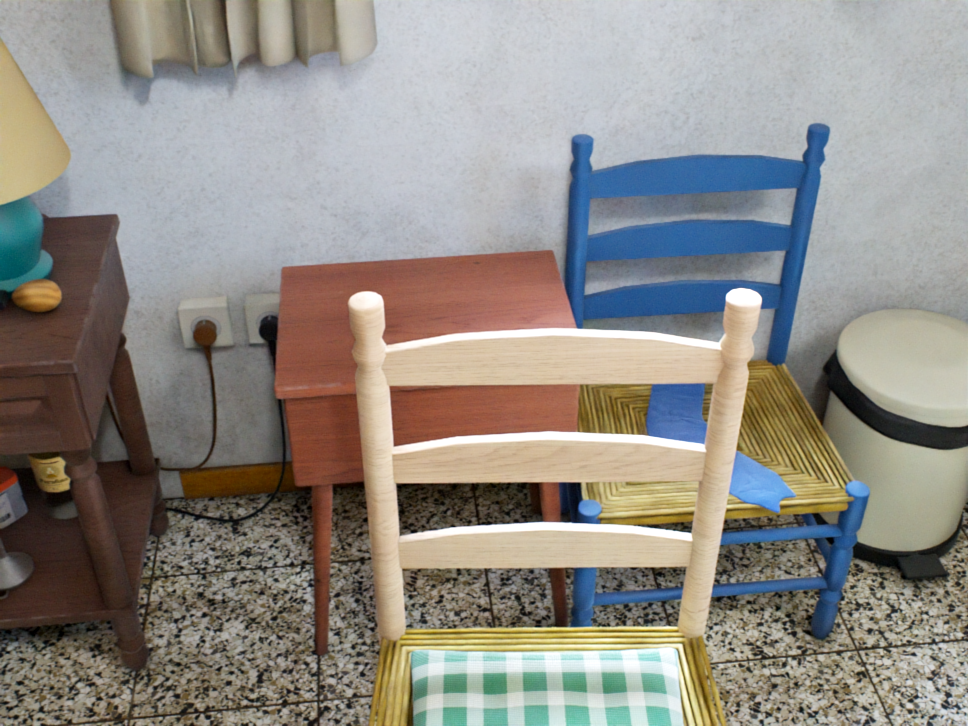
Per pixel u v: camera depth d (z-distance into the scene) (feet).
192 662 6.368
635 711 4.220
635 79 6.020
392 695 4.406
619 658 4.426
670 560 4.399
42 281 5.164
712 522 4.224
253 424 7.134
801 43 5.996
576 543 4.340
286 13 5.274
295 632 6.533
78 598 6.044
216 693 6.201
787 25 5.928
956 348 6.443
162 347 6.711
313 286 5.869
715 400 3.911
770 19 5.899
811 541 7.081
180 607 6.688
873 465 6.577
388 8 5.645
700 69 6.025
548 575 6.870
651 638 4.641
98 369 5.485
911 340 6.500
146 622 6.599
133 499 6.646
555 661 4.405
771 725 6.017
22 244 5.212
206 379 6.885
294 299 5.774
